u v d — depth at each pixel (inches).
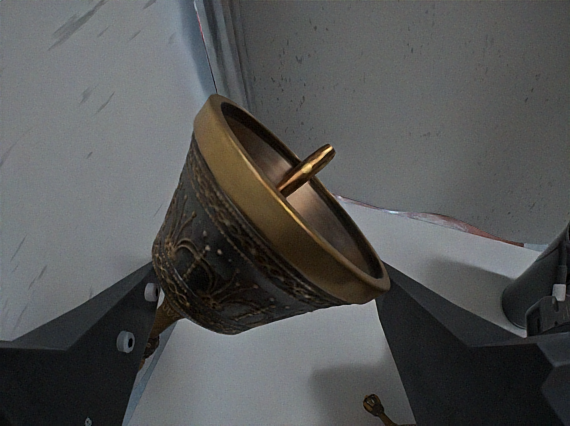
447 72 11.92
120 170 11.10
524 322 13.94
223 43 12.57
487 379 2.51
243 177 2.81
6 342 2.35
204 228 3.28
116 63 9.60
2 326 7.43
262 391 14.31
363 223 18.83
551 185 13.48
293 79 15.20
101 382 3.13
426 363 3.48
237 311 3.66
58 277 9.43
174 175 14.31
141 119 11.48
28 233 8.15
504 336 2.90
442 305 3.57
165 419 13.71
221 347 15.58
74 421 2.60
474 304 15.64
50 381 2.35
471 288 16.13
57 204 9.09
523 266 16.43
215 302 3.59
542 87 10.63
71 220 9.77
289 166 5.45
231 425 13.51
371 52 12.39
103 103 9.53
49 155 8.38
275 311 3.64
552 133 11.64
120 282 4.00
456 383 2.93
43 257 8.78
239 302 3.53
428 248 17.63
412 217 31.93
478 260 16.94
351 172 18.08
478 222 17.67
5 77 6.41
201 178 3.21
